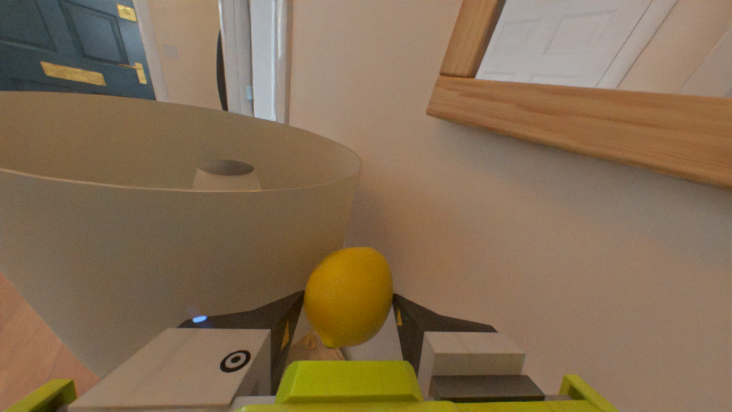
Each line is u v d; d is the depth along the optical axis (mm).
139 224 86
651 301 103
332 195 143
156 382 56
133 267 96
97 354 129
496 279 160
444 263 196
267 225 114
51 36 1528
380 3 219
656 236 100
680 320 97
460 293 187
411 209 221
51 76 1610
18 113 142
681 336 97
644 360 107
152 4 1687
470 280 178
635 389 111
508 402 70
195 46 1933
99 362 135
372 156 261
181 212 90
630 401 113
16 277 100
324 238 159
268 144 300
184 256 100
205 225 96
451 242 188
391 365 54
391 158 235
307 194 122
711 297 90
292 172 319
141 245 91
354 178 168
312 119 387
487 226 161
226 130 275
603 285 115
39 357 829
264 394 78
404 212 229
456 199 179
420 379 87
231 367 62
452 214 183
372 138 257
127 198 80
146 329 118
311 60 361
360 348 348
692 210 91
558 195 126
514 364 80
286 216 119
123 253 91
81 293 100
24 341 859
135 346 123
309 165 305
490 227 159
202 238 99
